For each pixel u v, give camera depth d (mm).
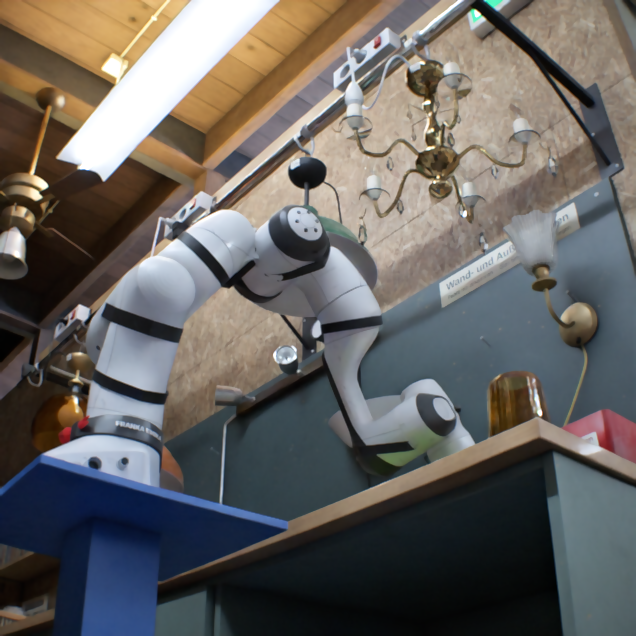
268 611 1466
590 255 1749
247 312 2851
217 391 2490
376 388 2147
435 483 1082
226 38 2656
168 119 3576
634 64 1925
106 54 3304
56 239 3028
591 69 1970
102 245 4246
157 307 1164
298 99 3537
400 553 1282
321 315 1498
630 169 1766
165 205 3799
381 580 1415
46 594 3320
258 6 2550
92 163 3084
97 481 920
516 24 2271
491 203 2090
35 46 3216
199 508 988
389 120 2603
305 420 2334
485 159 2170
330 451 2197
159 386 1175
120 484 931
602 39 1975
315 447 2253
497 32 2328
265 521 1037
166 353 1192
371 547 1253
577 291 1743
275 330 2668
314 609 1538
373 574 1382
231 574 1413
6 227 2838
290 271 1451
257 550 1322
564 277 1786
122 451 1073
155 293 1161
